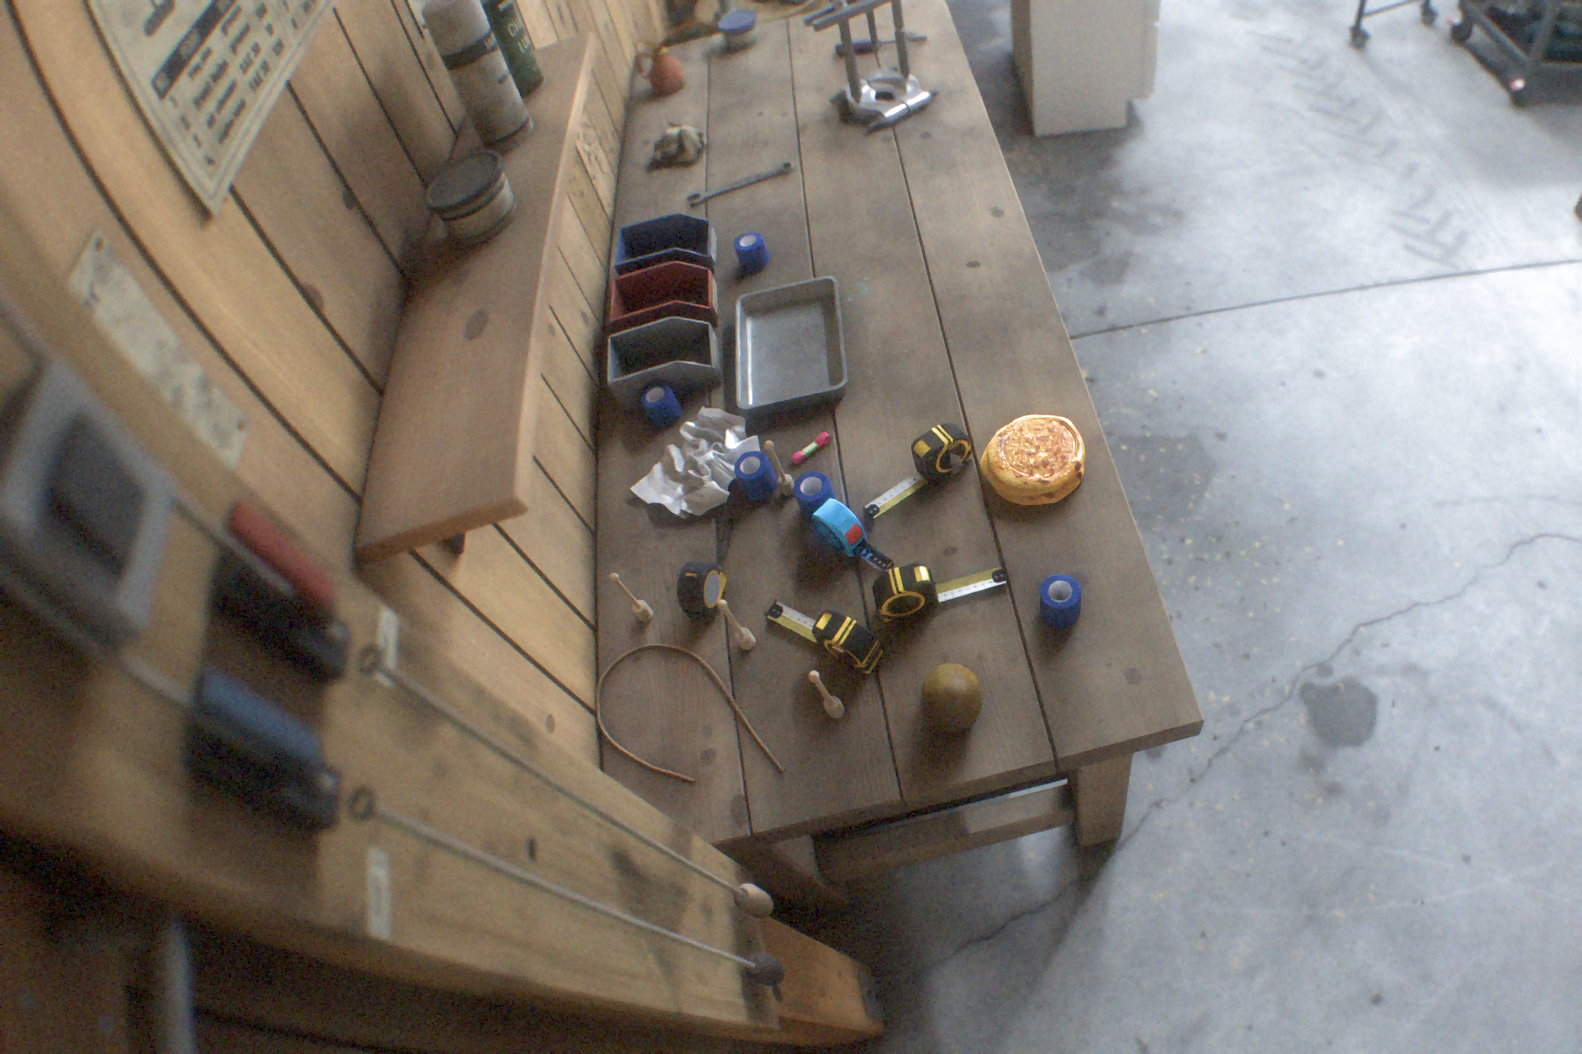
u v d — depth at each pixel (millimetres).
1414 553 2239
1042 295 1438
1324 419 2423
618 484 1263
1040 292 1441
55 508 180
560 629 1051
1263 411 2430
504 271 781
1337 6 3521
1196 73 3197
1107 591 1196
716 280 1457
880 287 1445
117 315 354
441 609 774
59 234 286
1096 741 1104
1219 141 2988
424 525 645
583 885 635
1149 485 2312
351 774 391
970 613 1178
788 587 1190
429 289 774
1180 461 2348
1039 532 1235
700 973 821
